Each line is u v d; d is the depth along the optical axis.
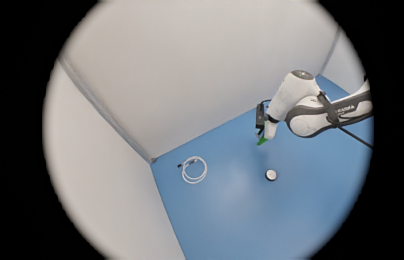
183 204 0.623
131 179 0.437
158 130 0.640
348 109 0.287
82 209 0.188
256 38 0.555
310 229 0.511
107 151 0.371
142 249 0.282
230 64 0.585
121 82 0.420
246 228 0.547
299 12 0.555
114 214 0.263
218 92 0.665
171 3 0.340
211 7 0.395
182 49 0.446
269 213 0.571
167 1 0.333
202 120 0.749
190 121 0.707
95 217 0.207
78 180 0.213
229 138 0.808
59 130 0.216
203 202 0.622
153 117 0.576
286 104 0.470
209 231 0.552
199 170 0.712
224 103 0.743
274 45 0.630
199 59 0.501
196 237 0.542
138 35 0.357
